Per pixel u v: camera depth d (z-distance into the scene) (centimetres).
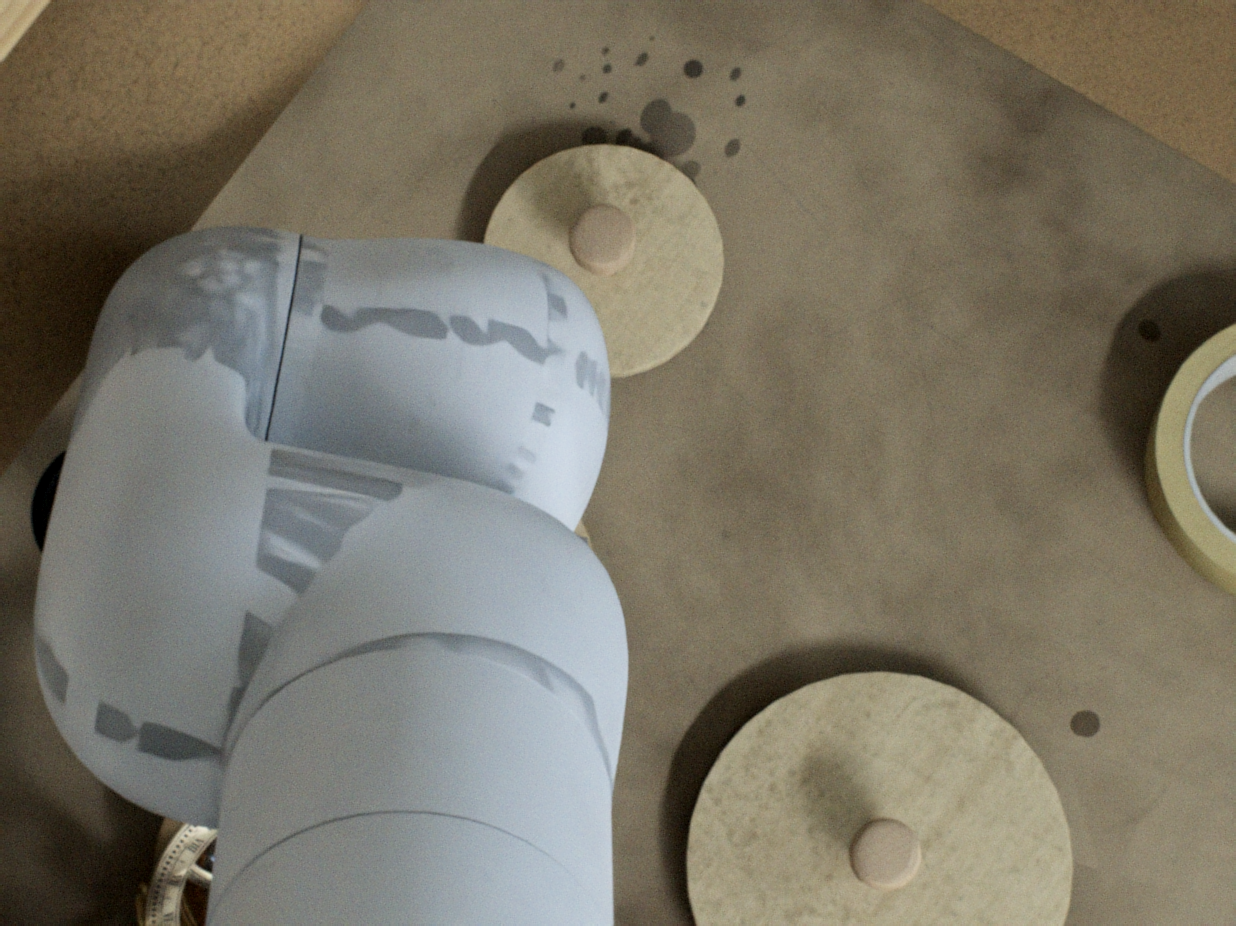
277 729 62.7
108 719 65.3
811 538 113.0
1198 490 111.0
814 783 109.4
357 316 73.6
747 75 117.5
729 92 117.3
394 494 67.1
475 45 117.8
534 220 114.7
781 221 116.0
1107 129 117.0
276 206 116.2
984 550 112.9
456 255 75.0
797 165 116.6
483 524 67.2
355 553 65.5
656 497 113.4
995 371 114.6
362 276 74.4
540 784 61.3
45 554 68.0
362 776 60.1
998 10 118.0
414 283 74.1
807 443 113.9
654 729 111.2
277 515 65.7
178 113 78.5
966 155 116.7
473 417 72.9
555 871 59.5
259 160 116.6
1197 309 115.2
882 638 112.1
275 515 65.7
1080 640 112.0
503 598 65.3
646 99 117.3
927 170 116.6
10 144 76.5
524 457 73.3
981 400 114.3
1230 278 115.5
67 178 77.1
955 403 114.3
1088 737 111.1
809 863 108.7
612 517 113.2
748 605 112.4
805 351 114.8
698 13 118.1
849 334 114.9
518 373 73.4
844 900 108.4
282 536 65.4
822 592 112.5
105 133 77.4
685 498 113.4
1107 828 110.3
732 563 112.8
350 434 73.1
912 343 114.9
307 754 61.3
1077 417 114.1
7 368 77.4
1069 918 109.5
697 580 112.6
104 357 71.2
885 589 112.5
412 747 60.7
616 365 113.3
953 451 113.8
